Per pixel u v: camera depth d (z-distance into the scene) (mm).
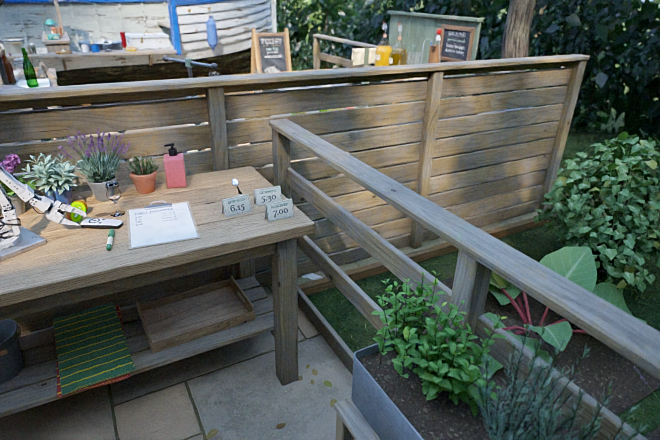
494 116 3070
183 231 1609
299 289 2523
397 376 1177
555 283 1024
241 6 6189
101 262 1428
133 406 1925
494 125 3104
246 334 1960
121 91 1876
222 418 1882
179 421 1863
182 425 1847
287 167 2298
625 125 5571
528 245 3355
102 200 1823
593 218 2605
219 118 2131
